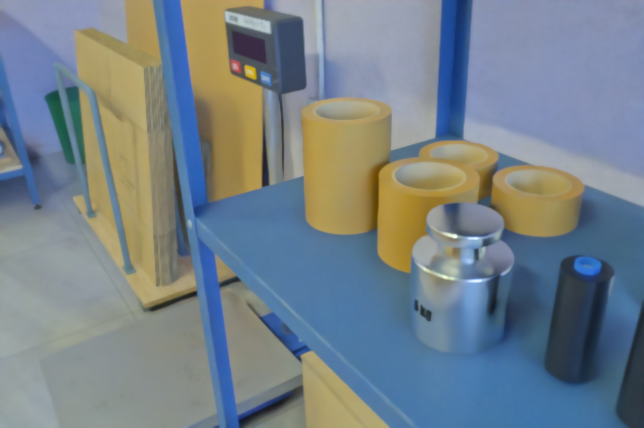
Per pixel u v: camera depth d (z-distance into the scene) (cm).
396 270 67.1
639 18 72.4
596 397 48.7
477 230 50.9
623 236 71.9
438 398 49.4
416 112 112.8
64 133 277.6
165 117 161.4
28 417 140.2
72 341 165.4
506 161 94.0
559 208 71.0
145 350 145.8
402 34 110.0
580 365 48.8
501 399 49.0
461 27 97.1
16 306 181.5
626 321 57.4
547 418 47.0
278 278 66.6
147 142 161.5
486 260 52.6
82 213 229.4
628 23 73.8
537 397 49.0
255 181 164.6
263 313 174.0
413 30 107.2
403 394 50.0
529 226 72.5
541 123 89.4
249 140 163.2
